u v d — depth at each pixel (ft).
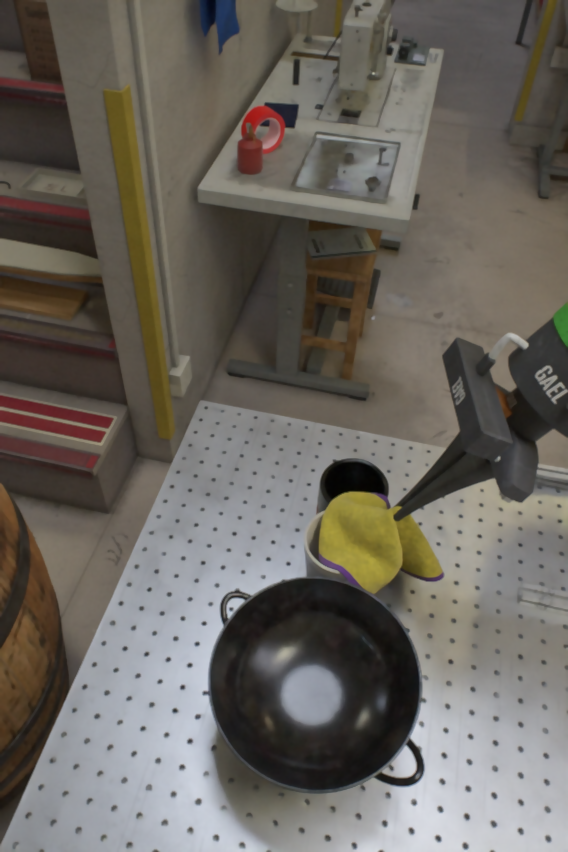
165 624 2.509
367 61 6.237
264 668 2.197
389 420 7.346
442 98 13.126
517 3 17.216
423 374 7.850
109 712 2.292
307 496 2.920
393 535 2.260
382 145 6.278
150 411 6.332
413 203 6.142
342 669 2.204
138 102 4.405
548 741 2.264
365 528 2.310
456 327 8.441
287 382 7.621
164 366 5.928
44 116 6.177
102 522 6.370
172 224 5.471
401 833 2.072
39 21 5.731
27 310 6.142
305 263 6.492
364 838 2.060
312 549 2.556
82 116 4.317
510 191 10.761
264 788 2.146
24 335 5.958
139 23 4.092
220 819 2.085
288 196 5.633
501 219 10.187
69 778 2.152
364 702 2.124
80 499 6.362
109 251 5.062
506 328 8.453
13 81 6.068
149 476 6.750
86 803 2.105
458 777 2.182
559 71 10.929
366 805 2.121
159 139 4.867
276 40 7.615
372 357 8.026
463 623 2.542
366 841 2.055
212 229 6.596
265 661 2.208
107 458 6.124
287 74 7.380
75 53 4.031
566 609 2.561
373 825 2.085
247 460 3.046
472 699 2.352
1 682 3.715
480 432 1.735
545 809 2.156
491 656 2.458
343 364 7.931
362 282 6.681
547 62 10.877
